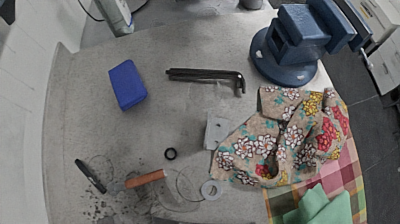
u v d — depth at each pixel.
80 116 0.360
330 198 0.268
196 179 0.305
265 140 0.316
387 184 0.948
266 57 0.355
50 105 0.318
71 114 0.363
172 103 0.358
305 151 0.291
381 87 1.184
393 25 0.860
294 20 0.267
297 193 0.281
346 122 0.310
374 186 0.976
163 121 0.346
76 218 0.280
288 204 0.275
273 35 0.341
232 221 0.274
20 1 0.220
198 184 0.302
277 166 0.298
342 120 0.308
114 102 0.367
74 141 0.340
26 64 0.263
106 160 0.323
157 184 0.305
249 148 0.313
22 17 0.237
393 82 1.007
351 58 1.424
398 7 0.894
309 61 0.346
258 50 0.367
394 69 0.964
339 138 0.290
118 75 0.355
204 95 0.360
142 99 0.356
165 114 0.351
